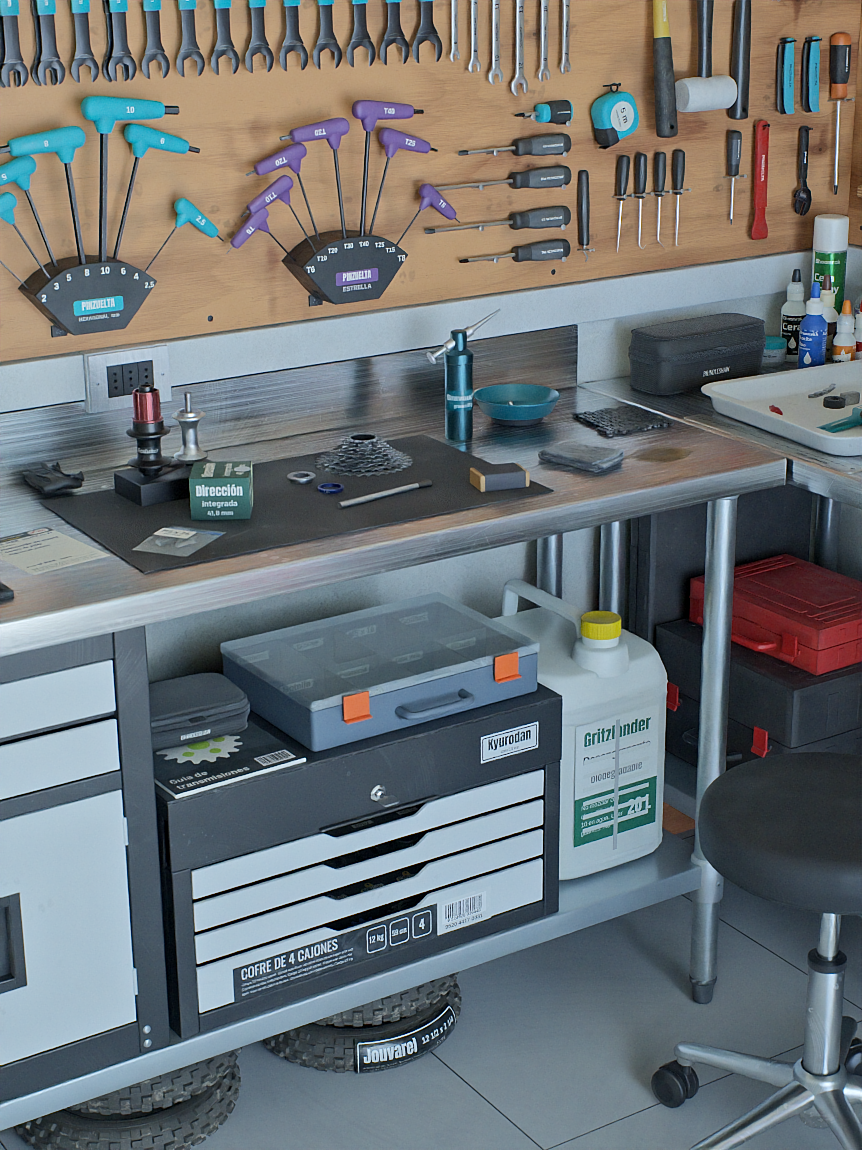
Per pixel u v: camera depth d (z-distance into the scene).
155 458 2.613
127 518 2.552
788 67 3.211
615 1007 3.067
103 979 2.466
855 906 2.379
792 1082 2.644
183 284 2.766
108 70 2.596
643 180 3.121
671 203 3.193
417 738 2.629
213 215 2.762
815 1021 2.606
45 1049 2.448
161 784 2.482
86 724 2.419
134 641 2.354
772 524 3.422
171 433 2.814
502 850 2.770
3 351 2.651
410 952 2.728
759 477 2.780
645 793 2.955
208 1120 2.740
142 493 2.589
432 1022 2.934
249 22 2.712
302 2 2.746
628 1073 2.901
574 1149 2.732
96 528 2.515
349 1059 2.885
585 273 3.138
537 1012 3.055
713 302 3.283
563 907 2.872
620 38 3.050
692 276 3.243
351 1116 2.807
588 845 2.922
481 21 2.909
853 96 3.339
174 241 2.741
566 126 3.041
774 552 3.443
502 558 3.230
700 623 3.303
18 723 2.304
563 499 2.624
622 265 3.174
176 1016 2.557
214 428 2.849
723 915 3.331
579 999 3.089
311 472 2.710
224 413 2.851
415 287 2.974
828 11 3.258
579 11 2.996
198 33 2.676
